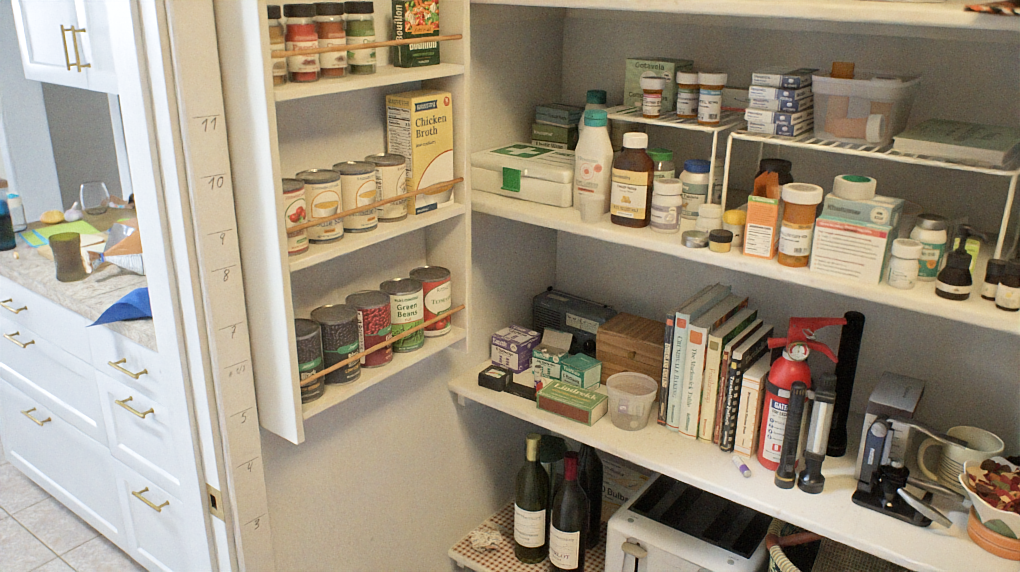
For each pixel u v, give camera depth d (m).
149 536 2.275
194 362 1.226
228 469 1.281
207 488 1.313
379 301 1.389
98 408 2.227
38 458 2.653
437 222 1.519
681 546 1.573
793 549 1.601
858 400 1.592
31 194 3.694
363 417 1.524
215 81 1.111
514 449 1.980
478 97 1.584
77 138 4.654
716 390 1.455
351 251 1.268
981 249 1.289
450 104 1.404
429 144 1.386
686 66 1.480
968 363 1.451
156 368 1.950
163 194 1.148
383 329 1.387
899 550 1.223
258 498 1.339
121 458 2.222
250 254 1.200
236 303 1.220
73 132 4.628
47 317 2.267
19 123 3.587
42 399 2.463
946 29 1.312
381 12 1.341
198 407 1.258
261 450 1.325
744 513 1.667
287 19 1.200
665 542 1.587
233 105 1.127
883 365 1.544
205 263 1.162
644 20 1.622
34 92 3.608
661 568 1.599
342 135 1.333
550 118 1.694
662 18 1.598
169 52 1.067
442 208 1.442
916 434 1.527
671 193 1.325
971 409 1.469
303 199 1.199
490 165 1.556
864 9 1.040
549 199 1.496
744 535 1.631
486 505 1.935
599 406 1.561
